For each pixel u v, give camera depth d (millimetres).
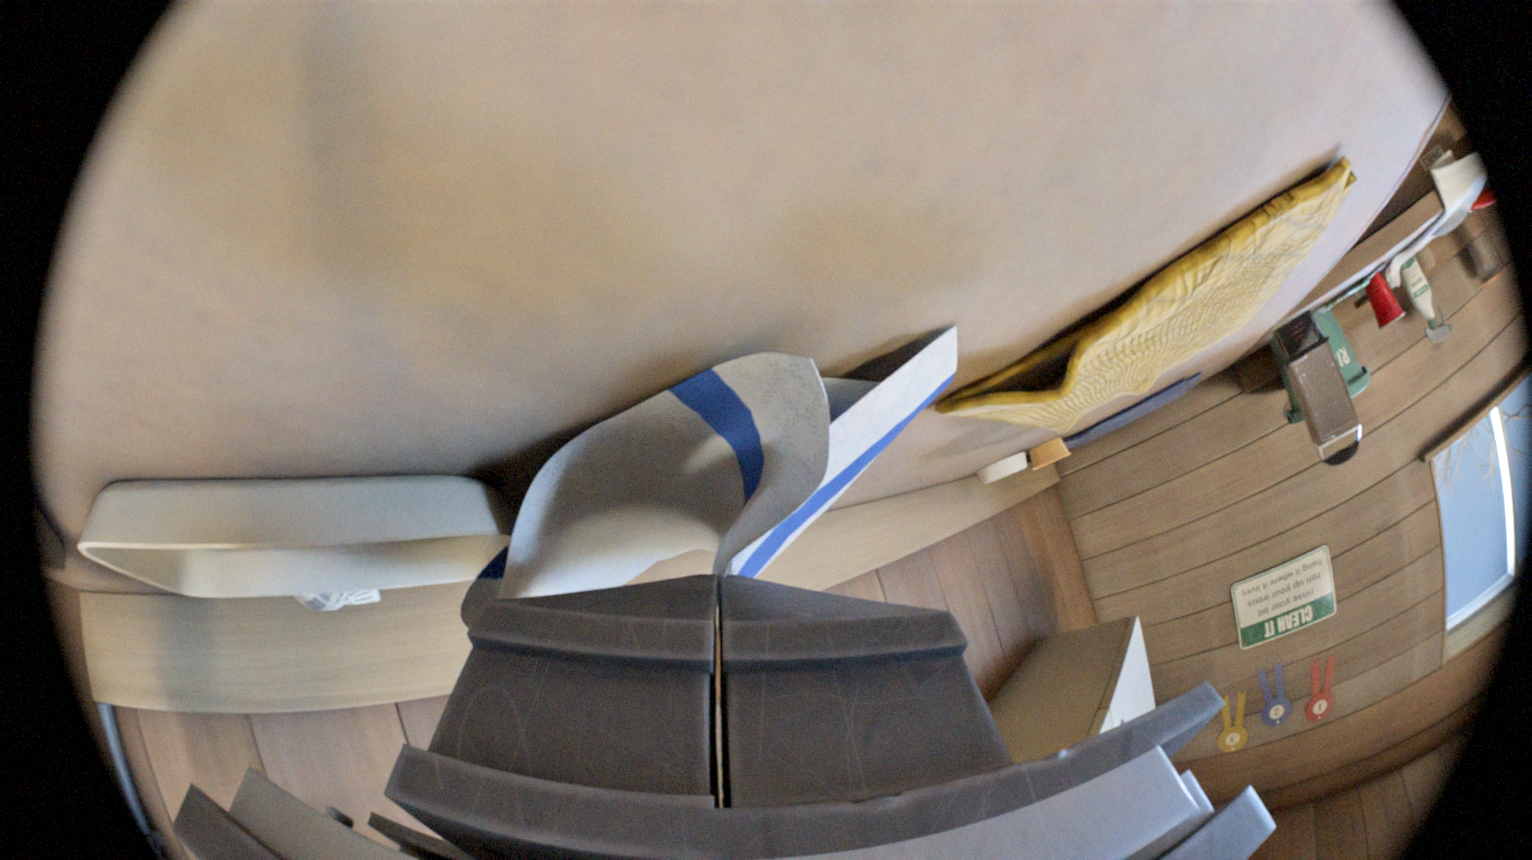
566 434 118
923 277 95
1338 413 365
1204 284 118
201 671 97
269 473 69
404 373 66
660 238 62
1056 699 533
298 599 156
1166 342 200
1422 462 316
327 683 175
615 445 124
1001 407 188
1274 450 732
